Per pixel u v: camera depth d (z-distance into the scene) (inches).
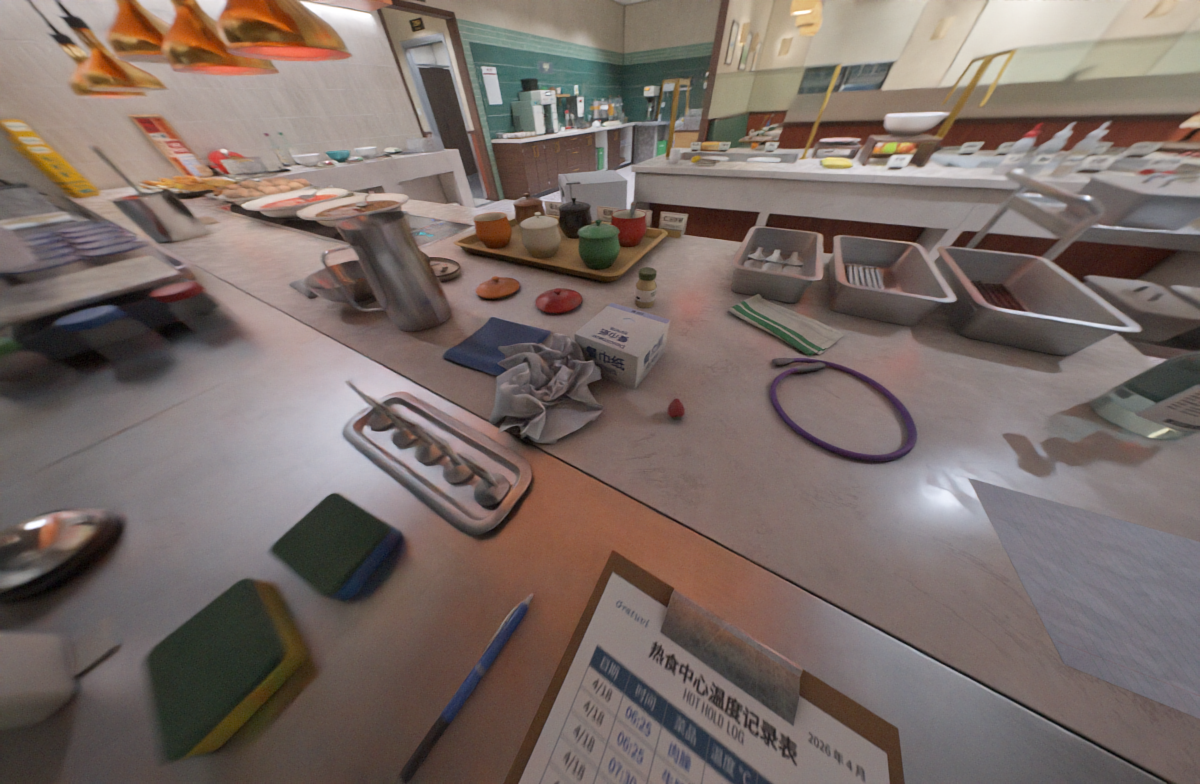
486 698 8.49
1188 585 9.76
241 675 8.16
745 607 9.79
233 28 28.55
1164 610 9.32
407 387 18.42
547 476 13.57
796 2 146.70
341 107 126.25
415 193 147.74
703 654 8.82
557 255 33.73
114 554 11.79
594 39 240.16
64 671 9.03
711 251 33.21
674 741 7.69
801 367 17.71
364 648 9.40
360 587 10.52
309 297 28.07
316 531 10.96
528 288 28.07
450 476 13.31
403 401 17.17
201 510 13.01
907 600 9.76
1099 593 9.69
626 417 15.97
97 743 8.15
